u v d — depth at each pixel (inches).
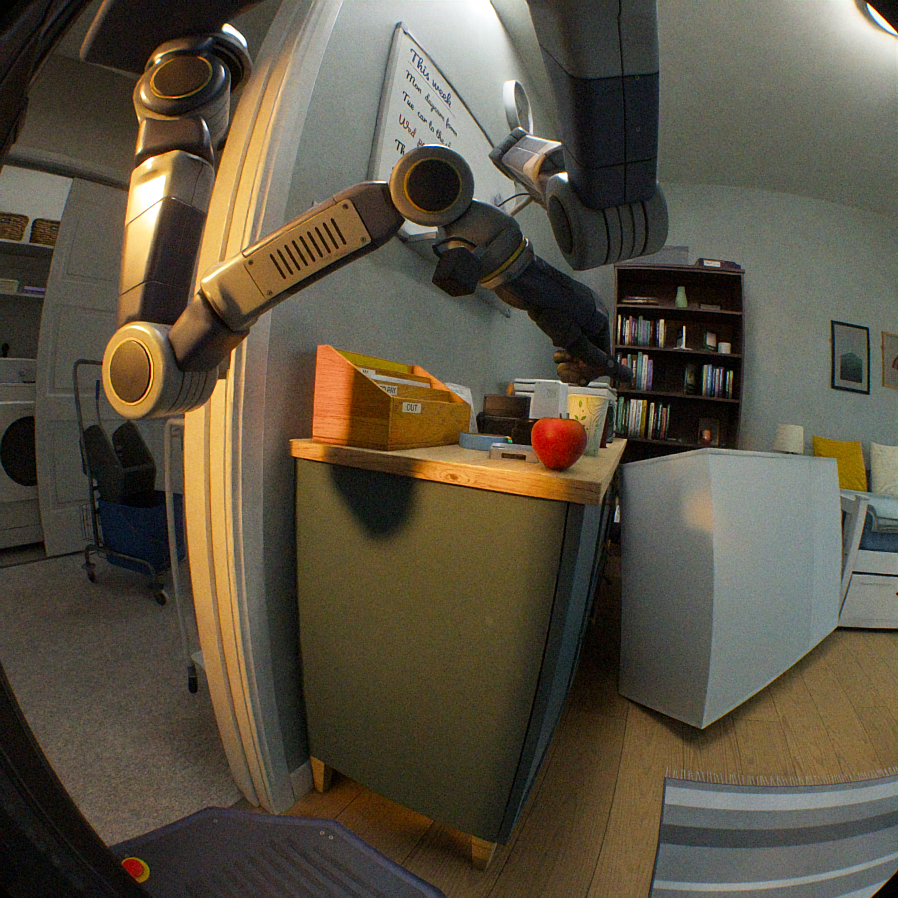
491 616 19.01
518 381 57.10
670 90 55.31
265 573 23.90
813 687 36.61
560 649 17.55
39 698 25.58
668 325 96.23
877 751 19.68
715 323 89.96
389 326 32.98
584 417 27.46
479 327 50.09
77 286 56.92
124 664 37.64
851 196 60.43
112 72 42.61
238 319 11.99
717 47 38.00
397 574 21.40
